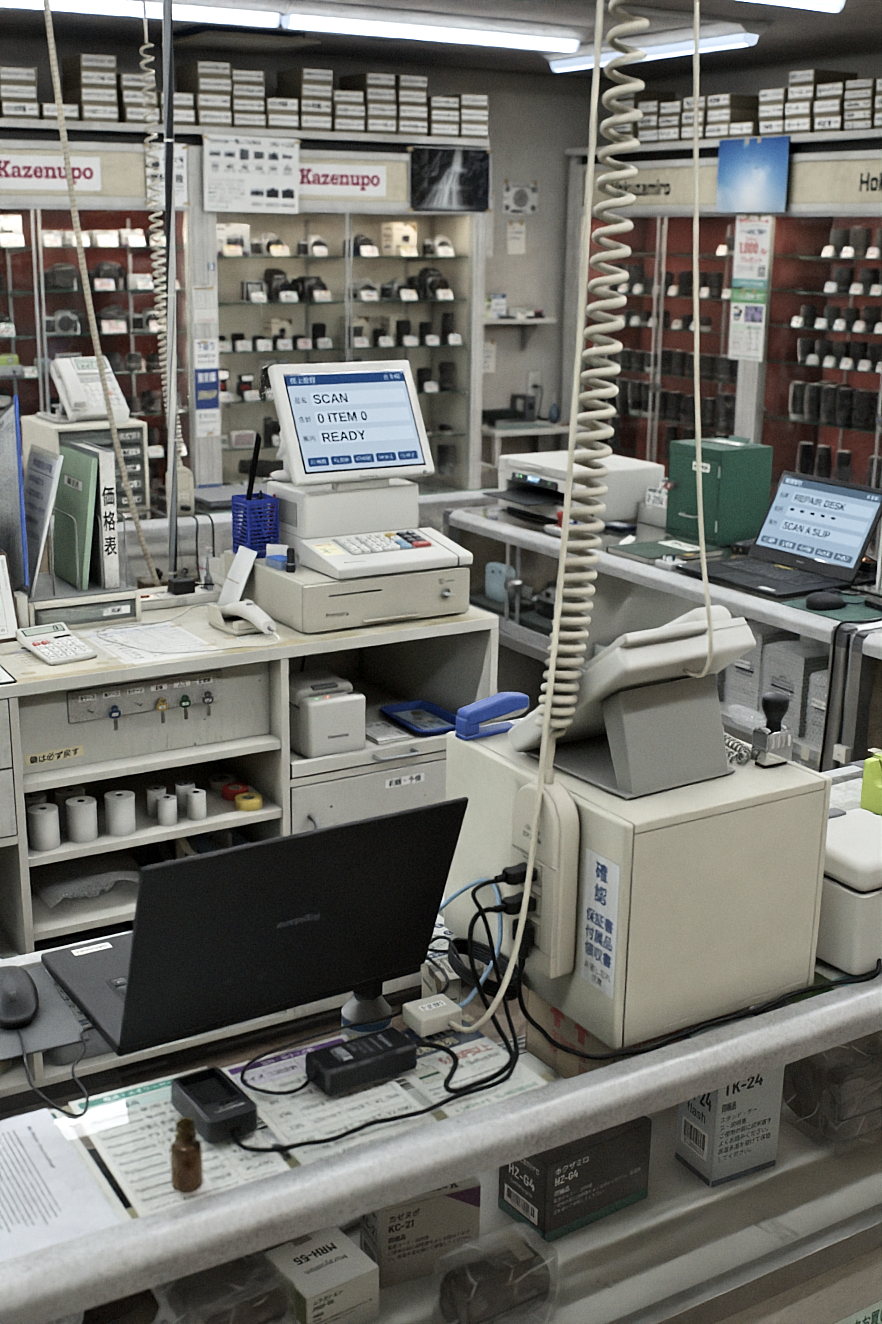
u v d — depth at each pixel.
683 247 7.319
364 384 3.484
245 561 3.400
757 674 3.709
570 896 1.598
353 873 1.583
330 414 3.422
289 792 3.225
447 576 3.359
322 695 3.281
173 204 3.222
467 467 5.590
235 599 3.391
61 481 3.417
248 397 6.436
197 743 3.150
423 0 5.045
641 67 6.940
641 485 4.536
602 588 4.215
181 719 3.118
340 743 3.284
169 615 3.379
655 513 4.478
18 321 6.215
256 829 3.366
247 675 3.173
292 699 3.290
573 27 5.601
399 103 6.394
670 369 7.068
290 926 1.579
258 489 4.877
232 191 6.086
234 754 3.139
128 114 5.815
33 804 3.043
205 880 1.473
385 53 6.530
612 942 1.564
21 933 3.008
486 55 6.565
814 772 1.678
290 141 6.162
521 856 1.632
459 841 1.810
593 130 1.482
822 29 5.577
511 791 1.696
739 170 6.286
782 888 1.663
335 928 1.619
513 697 1.796
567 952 1.614
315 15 5.129
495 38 5.510
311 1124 1.466
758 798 1.609
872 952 1.746
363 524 3.482
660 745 1.613
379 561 3.291
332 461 3.396
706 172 6.511
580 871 1.599
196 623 3.312
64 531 3.398
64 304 6.297
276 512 3.445
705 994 1.639
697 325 1.543
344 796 3.296
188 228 6.060
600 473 1.549
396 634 3.268
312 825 3.271
